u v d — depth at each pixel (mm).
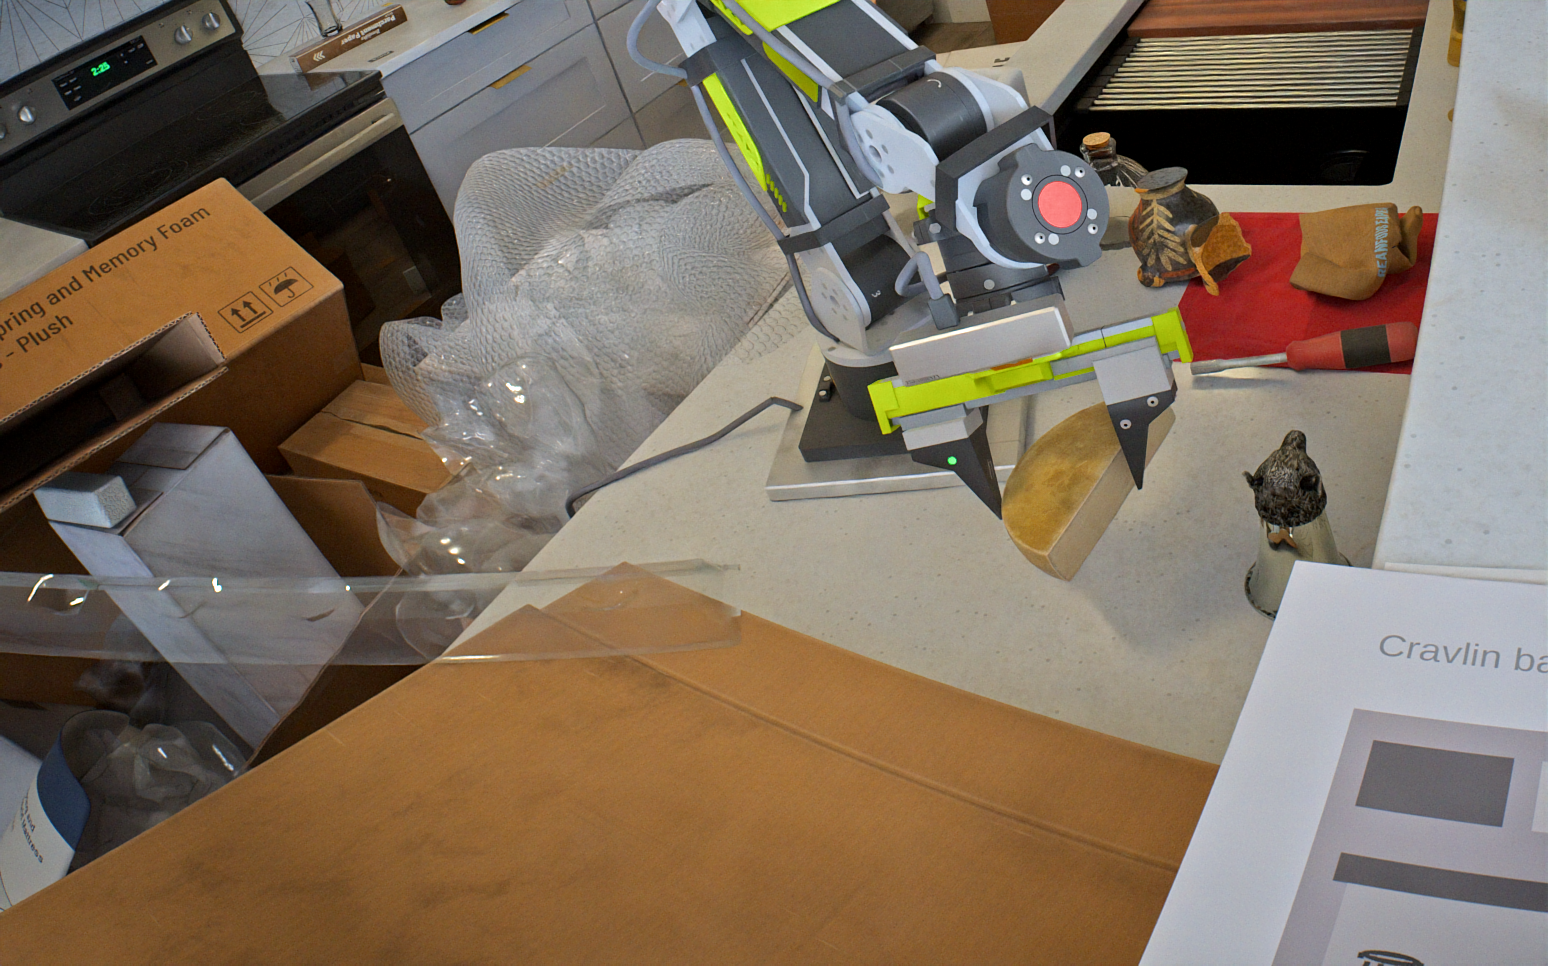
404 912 406
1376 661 329
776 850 463
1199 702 581
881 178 650
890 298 801
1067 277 1036
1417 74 1266
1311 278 889
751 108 777
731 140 3457
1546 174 579
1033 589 691
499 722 554
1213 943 249
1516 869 247
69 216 1837
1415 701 310
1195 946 249
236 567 850
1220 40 1594
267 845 437
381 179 2298
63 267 1469
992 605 685
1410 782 283
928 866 451
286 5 2713
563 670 605
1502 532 368
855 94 647
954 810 488
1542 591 336
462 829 467
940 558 734
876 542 759
